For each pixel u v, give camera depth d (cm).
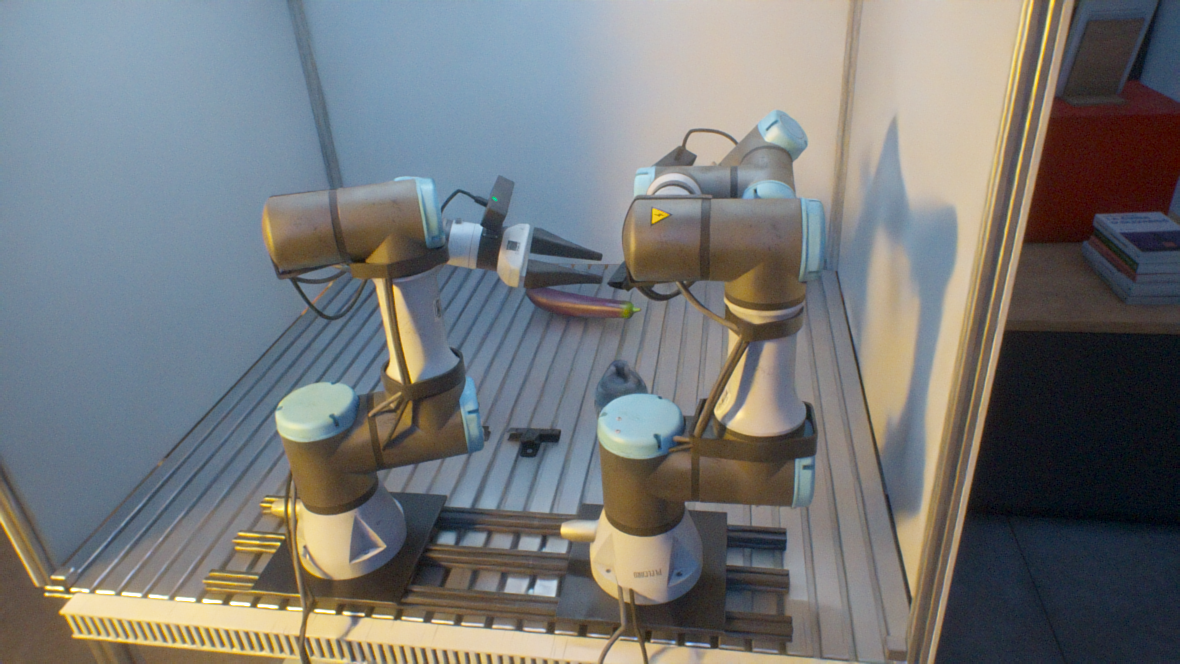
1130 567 190.7
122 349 113.4
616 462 82.9
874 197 120.8
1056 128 191.6
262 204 146.1
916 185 93.2
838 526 101.4
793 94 148.1
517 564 96.8
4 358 95.1
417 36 153.8
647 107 153.4
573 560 95.3
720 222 71.6
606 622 87.4
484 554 98.4
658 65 149.3
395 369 89.8
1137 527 201.3
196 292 128.7
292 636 92.8
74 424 105.4
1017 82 55.0
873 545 97.9
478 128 160.8
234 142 137.6
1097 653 171.5
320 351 147.2
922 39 92.0
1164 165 193.1
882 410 110.6
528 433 118.8
